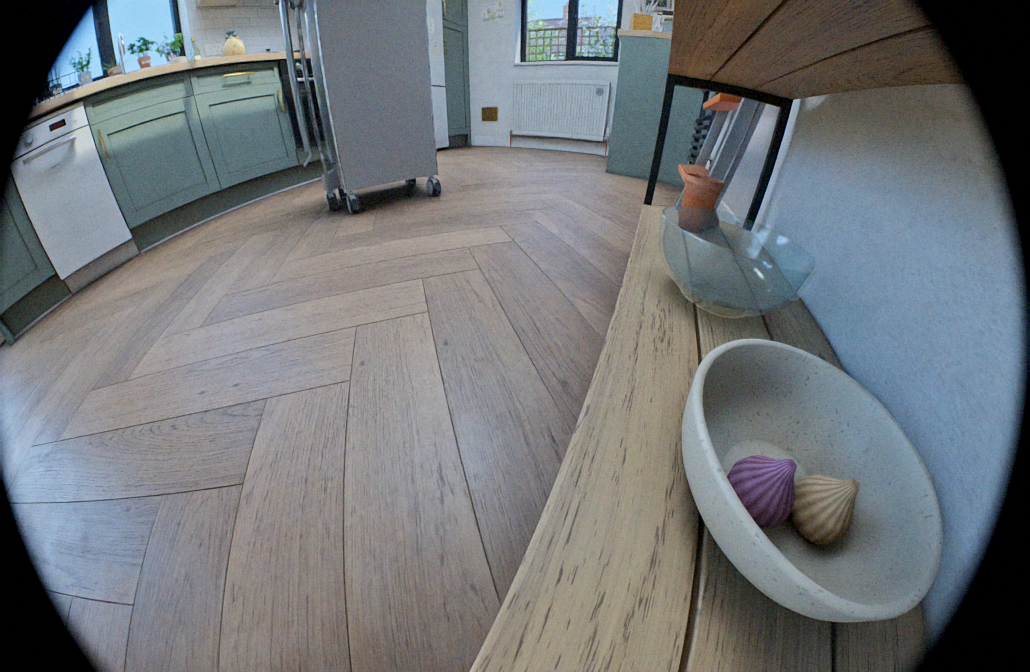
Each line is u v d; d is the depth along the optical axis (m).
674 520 0.143
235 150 1.353
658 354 0.251
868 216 0.224
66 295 0.717
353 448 0.326
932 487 0.072
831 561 0.096
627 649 0.097
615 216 1.048
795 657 0.076
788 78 0.286
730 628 0.096
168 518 0.221
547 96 2.772
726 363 0.171
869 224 0.223
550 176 1.673
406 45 0.867
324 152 1.918
